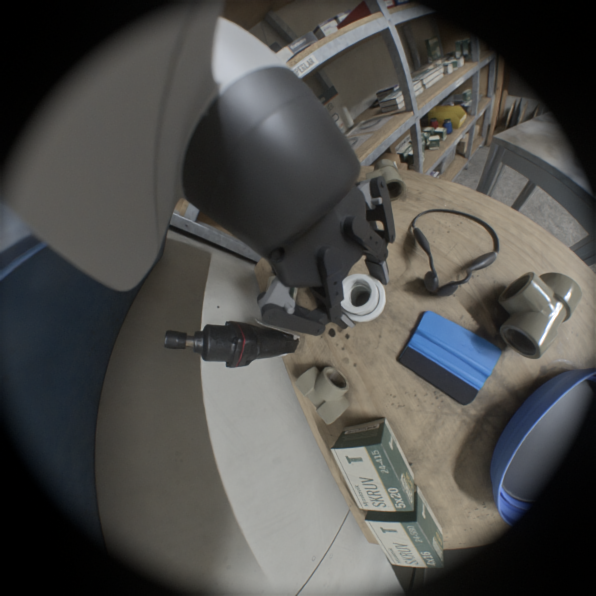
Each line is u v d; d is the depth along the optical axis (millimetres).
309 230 59
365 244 70
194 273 251
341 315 102
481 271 58
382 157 379
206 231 311
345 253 74
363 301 163
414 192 120
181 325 161
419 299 110
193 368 135
